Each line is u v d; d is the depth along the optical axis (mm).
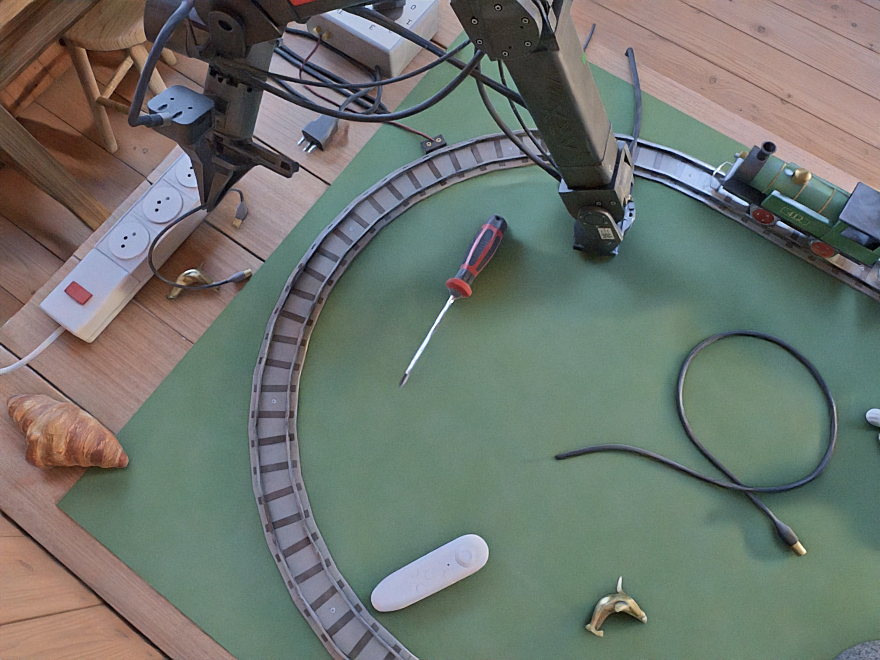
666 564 665
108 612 655
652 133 831
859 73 1724
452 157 817
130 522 685
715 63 1740
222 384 732
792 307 752
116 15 1252
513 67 520
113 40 1233
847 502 682
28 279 1563
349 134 838
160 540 679
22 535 683
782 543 670
